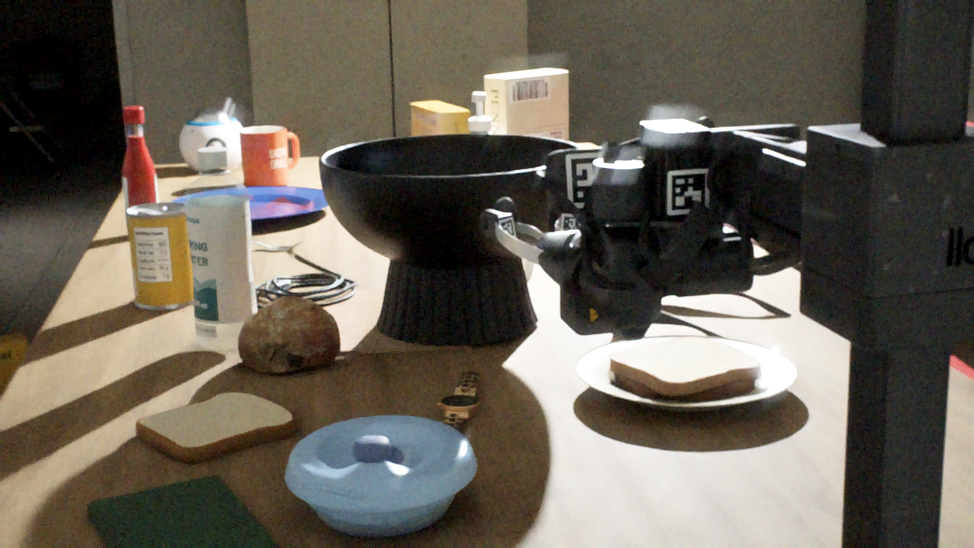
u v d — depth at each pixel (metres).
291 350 1.262
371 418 1.000
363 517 0.893
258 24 4.098
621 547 0.896
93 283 1.632
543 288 1.555
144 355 1.341
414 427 0.982
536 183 1.265
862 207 0.600
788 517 0.936
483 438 1.096
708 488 0.987
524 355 1.309
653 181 0.883
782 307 1.452
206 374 1.277
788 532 0.912
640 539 0.907
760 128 0.872
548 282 1.581
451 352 1.325
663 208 0.883
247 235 1.337
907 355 0.632
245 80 4.542
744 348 1.252
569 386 1.216
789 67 4.851
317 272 1.657
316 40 4.138
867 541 0.661
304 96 4.175
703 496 0.973
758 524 0.926
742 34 4.791
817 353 1.293
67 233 5.436
